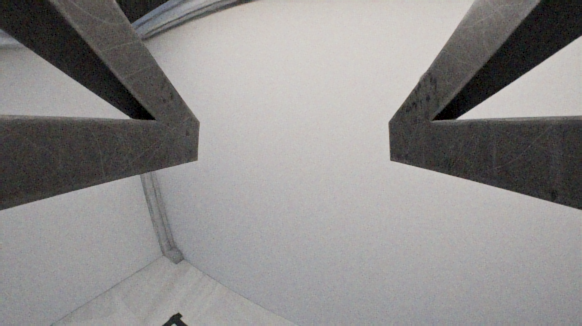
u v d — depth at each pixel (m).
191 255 0.512
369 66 0.203
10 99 0.221
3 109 0.215
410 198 0.219
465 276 0.204
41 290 0.278
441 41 0.163
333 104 0.234
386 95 0.204
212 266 0.471
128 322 0.344
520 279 0.169
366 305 0.288
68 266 0.330
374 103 0.212
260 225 0.344
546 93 0.126
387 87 0.201
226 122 0.318
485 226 0.183
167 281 0.467
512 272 0.174
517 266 0.170
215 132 0.335
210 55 0.298
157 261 0.526
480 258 0.191
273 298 0.392
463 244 0.199
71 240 0.338
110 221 0.416
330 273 0.303
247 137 0.306
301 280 0.337
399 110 0.051
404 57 0.184
